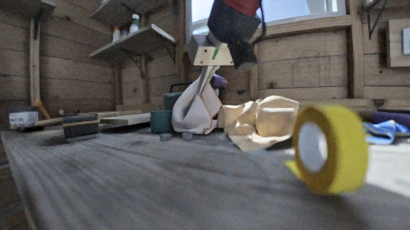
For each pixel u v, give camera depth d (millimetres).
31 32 534
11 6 441
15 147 221
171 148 225
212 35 246
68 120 256
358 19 405
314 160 116
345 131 76
